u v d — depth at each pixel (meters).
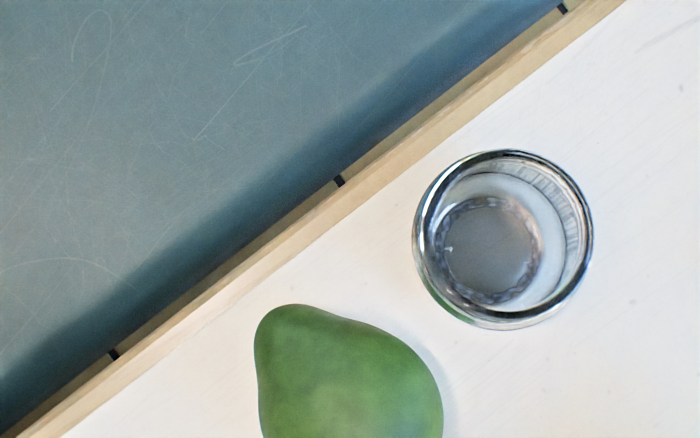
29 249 0.932
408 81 0.938
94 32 0.943
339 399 0.563
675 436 0.619
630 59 0.635
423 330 0.628
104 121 0.938
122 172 0.934
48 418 0.633
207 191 0.931
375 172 0.636
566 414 0.622
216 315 0.633
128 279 0.930
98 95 0.939
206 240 0.935
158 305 0.976
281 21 0.938
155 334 0.635
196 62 0.938
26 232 0.933
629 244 0.627
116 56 0.941
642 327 0.624
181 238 0.931
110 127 0.937
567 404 0.623
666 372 0.622
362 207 0.634
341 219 0.635
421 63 0.936
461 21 0.935
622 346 0.624
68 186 0.935
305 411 0.566
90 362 0.998
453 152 0.634
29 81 0.942
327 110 0.932
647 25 0.636
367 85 0.932
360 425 0.558
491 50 0.991
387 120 0.954
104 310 0.932
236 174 0.931
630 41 0.635
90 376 1.384
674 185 0.629
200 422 0.629
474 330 0.627
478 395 0.625
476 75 1.394
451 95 1.393
